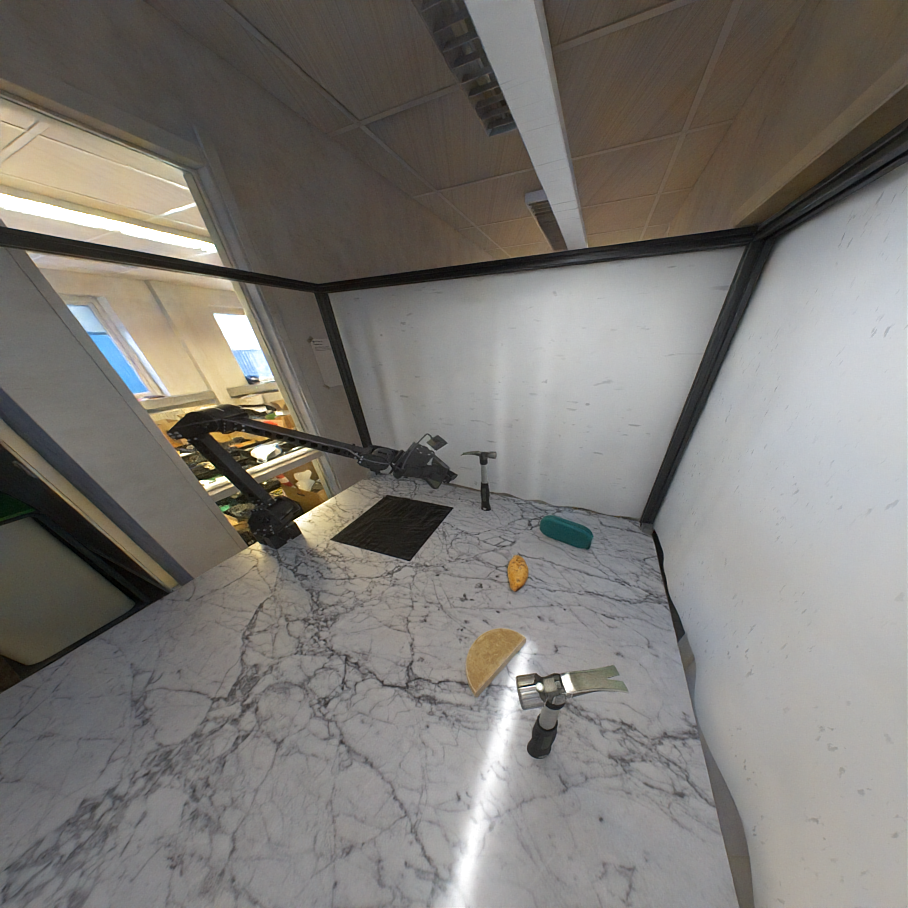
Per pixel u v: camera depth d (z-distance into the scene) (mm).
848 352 310
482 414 941
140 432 824
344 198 1299
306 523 947
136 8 698
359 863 327
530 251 2829
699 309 598
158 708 472
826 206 361
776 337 451
